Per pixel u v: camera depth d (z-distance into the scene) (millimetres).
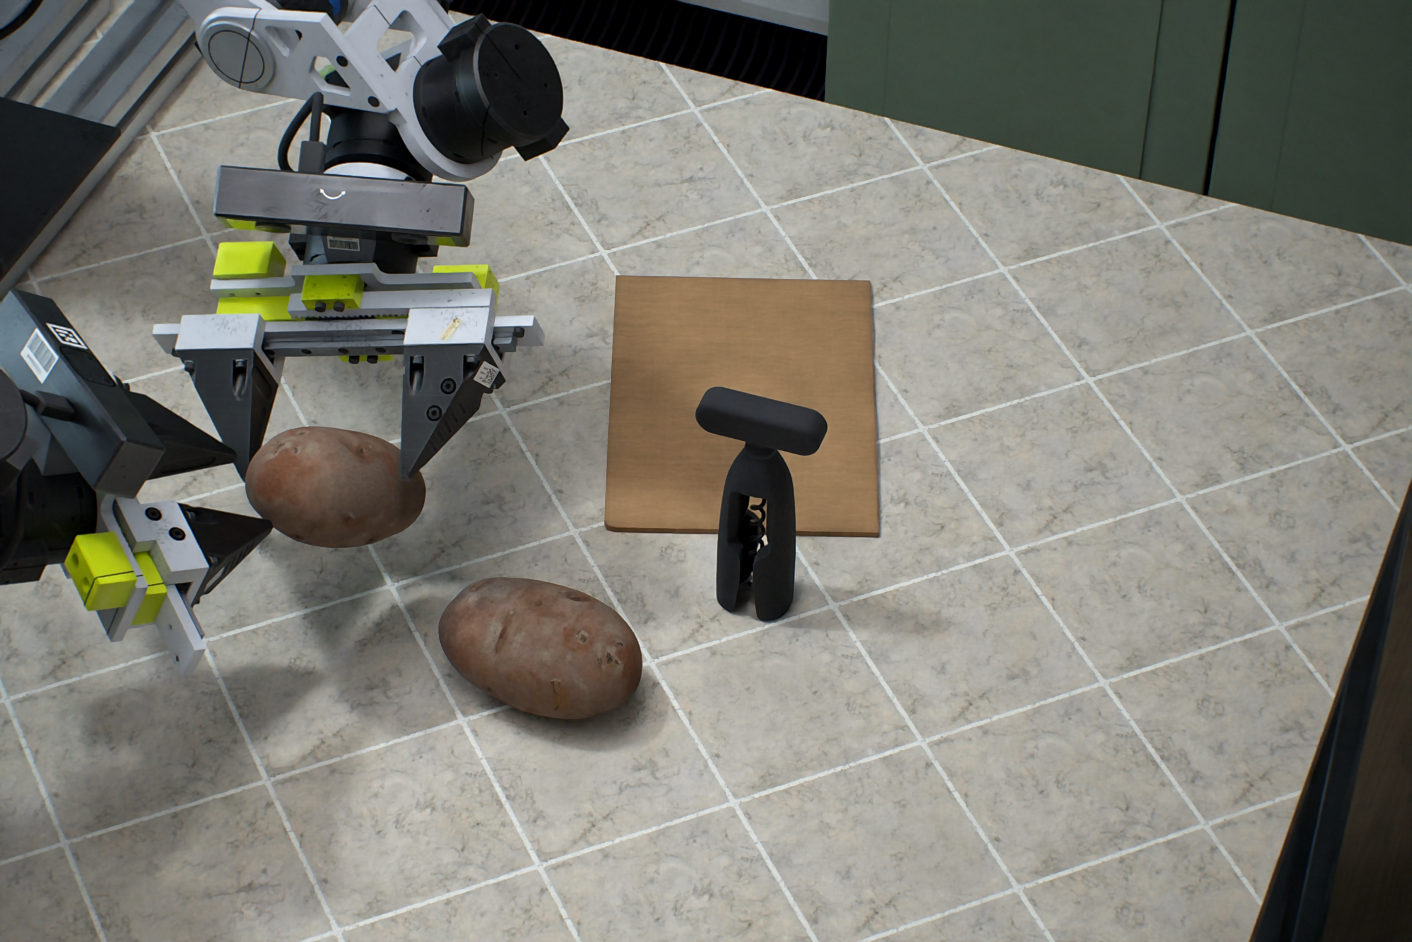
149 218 2099
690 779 1781
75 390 1612
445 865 1738
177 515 1670
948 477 1943
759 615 1858
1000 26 3094
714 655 1844
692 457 1943
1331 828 2363
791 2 3269
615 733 1803
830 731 1806
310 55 1763
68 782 1776
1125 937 1710
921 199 2119
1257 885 1734
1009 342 2026
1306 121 3042
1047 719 1813
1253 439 1968
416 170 1810
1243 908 1724
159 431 1717
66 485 1645
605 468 1946
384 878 1732
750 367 2000
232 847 1746
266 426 1786
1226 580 1887
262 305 1791
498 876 1734
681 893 1727
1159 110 3093
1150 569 1893
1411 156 3026
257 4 1766
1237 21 3002
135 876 1732
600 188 2124
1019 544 1906
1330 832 2366
